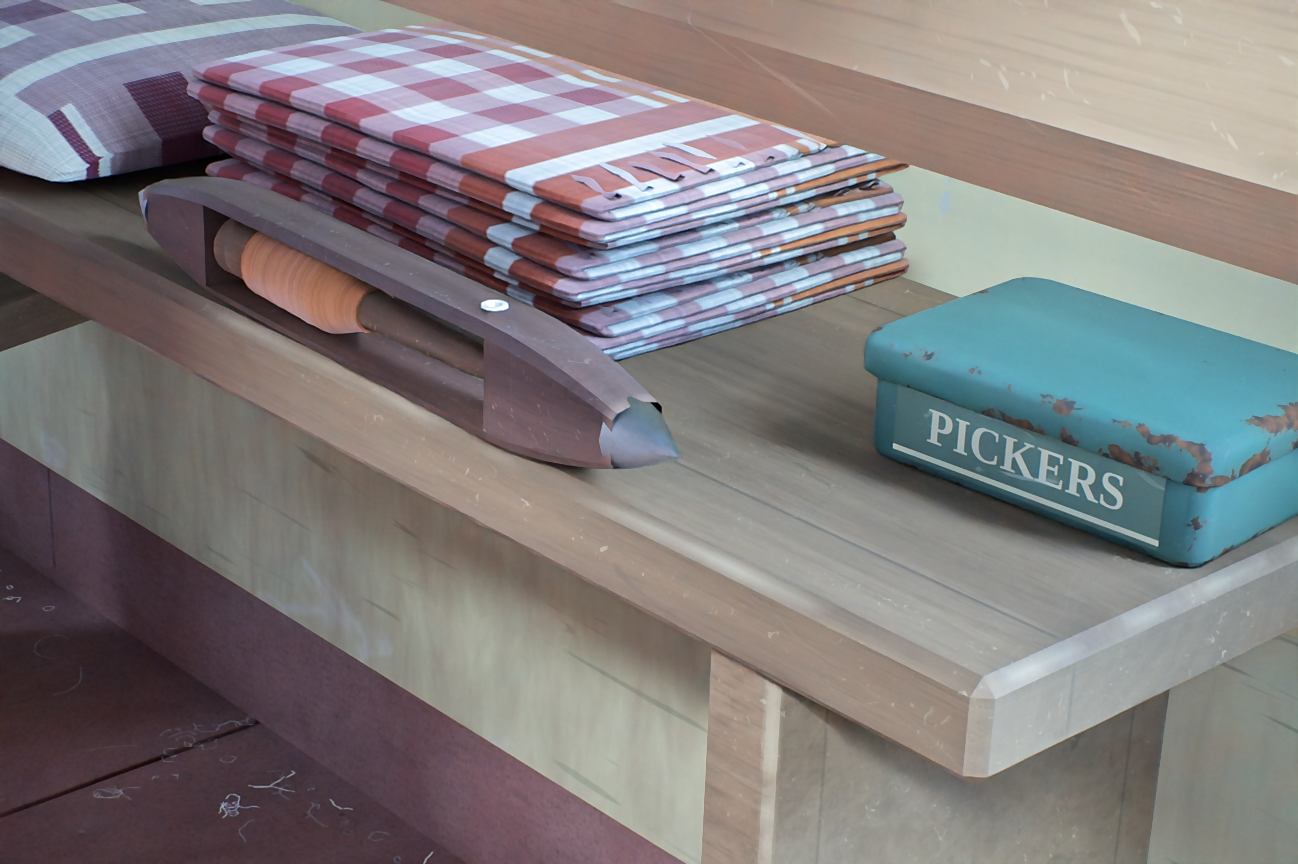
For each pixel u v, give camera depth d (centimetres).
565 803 149.6
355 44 106.8
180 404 173.5
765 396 87.6
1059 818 90.7
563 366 78.5
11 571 196.9
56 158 105.5
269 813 164.4
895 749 82.3
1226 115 23.9
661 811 142.6
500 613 150.1
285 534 167.0
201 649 179.7
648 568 77.7
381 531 157.9
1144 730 92.9
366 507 158.6
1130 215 26.4
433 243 94.6
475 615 152.1
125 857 158.8
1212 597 74.7
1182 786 112.5
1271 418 75.4
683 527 77.0
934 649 69.9
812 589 73.2
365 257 86.3
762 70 29.2
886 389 81.6
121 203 106.0
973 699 68.3
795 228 94.6
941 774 84.6
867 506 79.0
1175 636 73.9
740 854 80.1
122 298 99.1
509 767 153.3
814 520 77.8
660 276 90.4
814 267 96.5
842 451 83.1
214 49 113.6
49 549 194.7
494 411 81.2
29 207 105.1
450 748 157.8
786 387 88.5
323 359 89.8
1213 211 25.0
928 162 28.6
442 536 152.8
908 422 81.2
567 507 80.2
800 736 78.5
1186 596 74.1
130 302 98.7
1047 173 26.7
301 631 168.4
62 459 189.3
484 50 105.6
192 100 110.2
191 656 181.1
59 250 102.2
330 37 117.6
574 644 145.1
